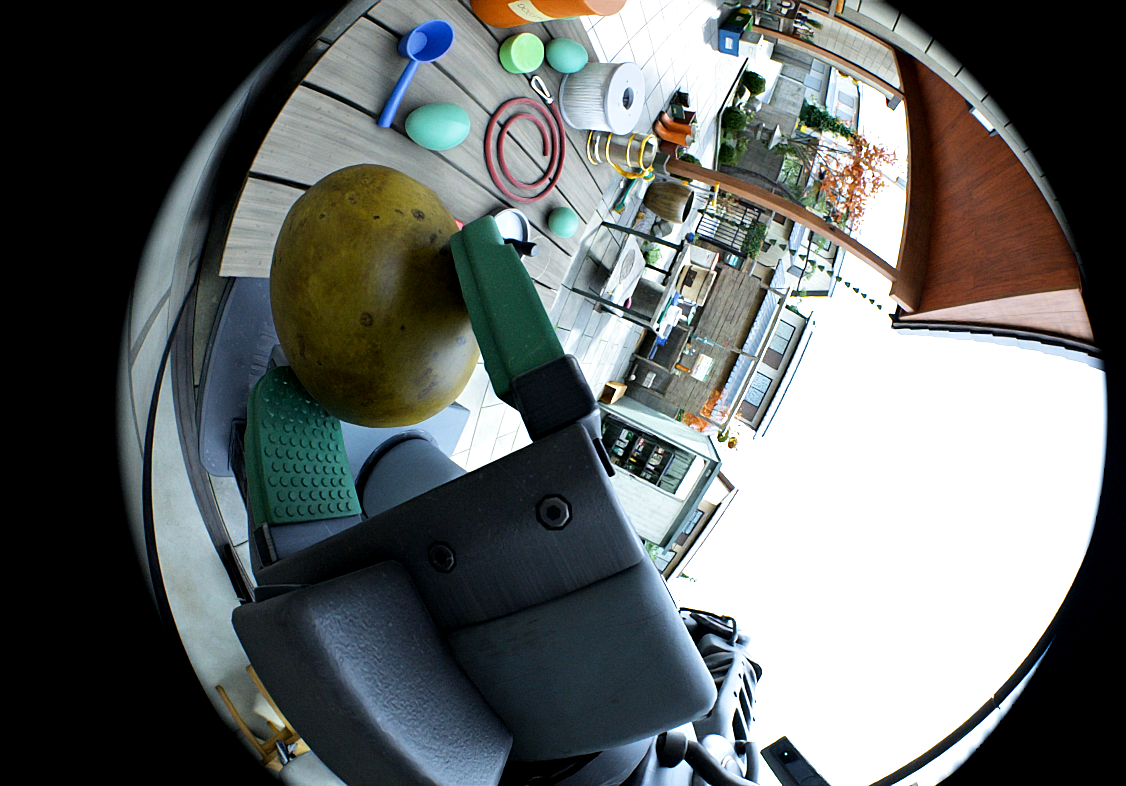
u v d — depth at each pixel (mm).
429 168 234
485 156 289
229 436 268
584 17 496
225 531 330
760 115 4108
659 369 5831
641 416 4805
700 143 2819
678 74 1377
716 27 1096
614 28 645
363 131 131
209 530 259
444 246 61
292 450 53
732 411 4986
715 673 184
